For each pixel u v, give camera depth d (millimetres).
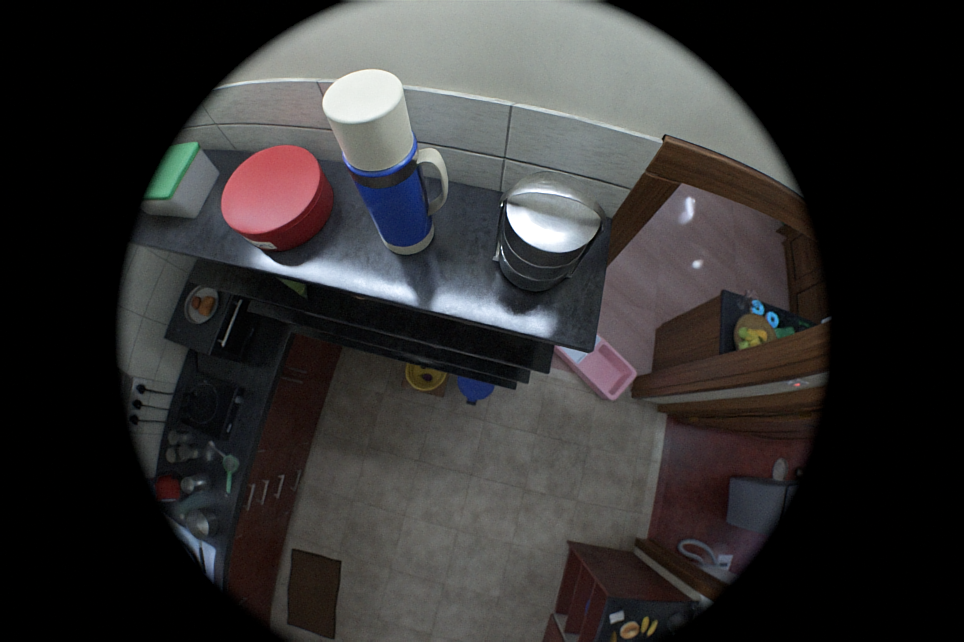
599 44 296
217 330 1355
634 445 2287
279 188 498
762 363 1190
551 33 300
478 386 2064
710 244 2709
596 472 2241
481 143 477
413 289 526
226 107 479
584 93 361
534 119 412
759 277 2638
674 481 2219
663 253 2676
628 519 2157
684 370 1777
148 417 1366
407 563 2083
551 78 354
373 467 2242
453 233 552
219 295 1393
